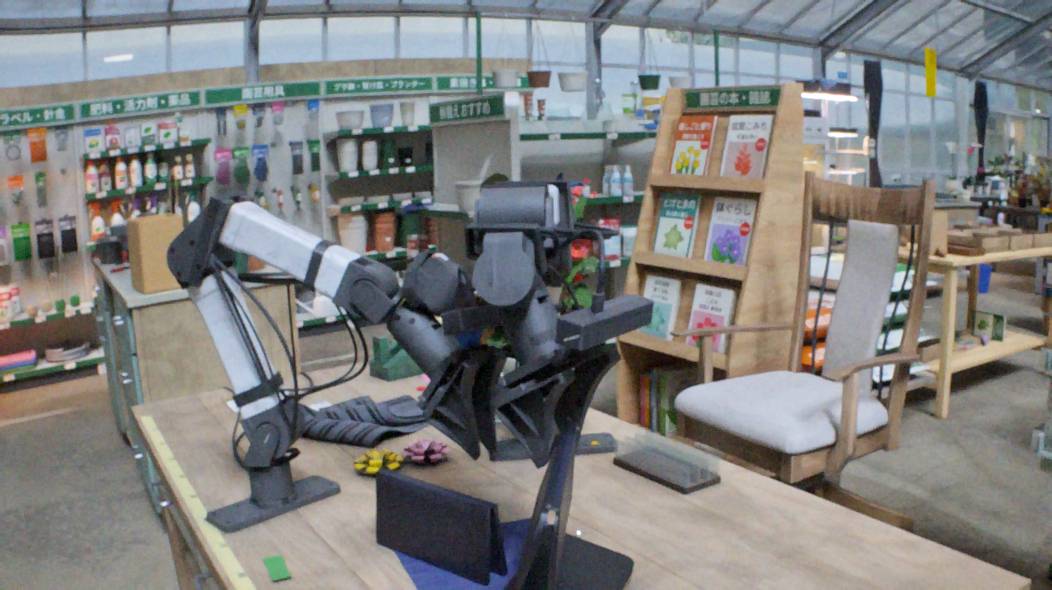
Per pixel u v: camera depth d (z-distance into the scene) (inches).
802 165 119.31
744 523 44.87
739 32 314.60
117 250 143.82
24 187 191.79
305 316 238.04
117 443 150.67
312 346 223.08
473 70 263.85
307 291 241.64
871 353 101.71
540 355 35.18
